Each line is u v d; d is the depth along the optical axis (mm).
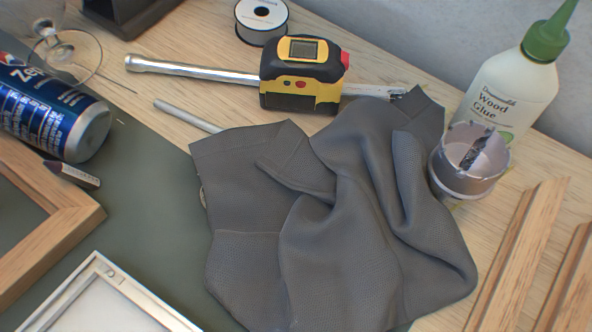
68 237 362
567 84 441
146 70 475
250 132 439
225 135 433
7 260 346
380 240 358
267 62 417
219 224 390
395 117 429
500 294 363
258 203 393
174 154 429
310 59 412
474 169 383
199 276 372
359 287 347
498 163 375
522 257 380
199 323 353
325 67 411
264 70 419
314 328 333
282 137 434
